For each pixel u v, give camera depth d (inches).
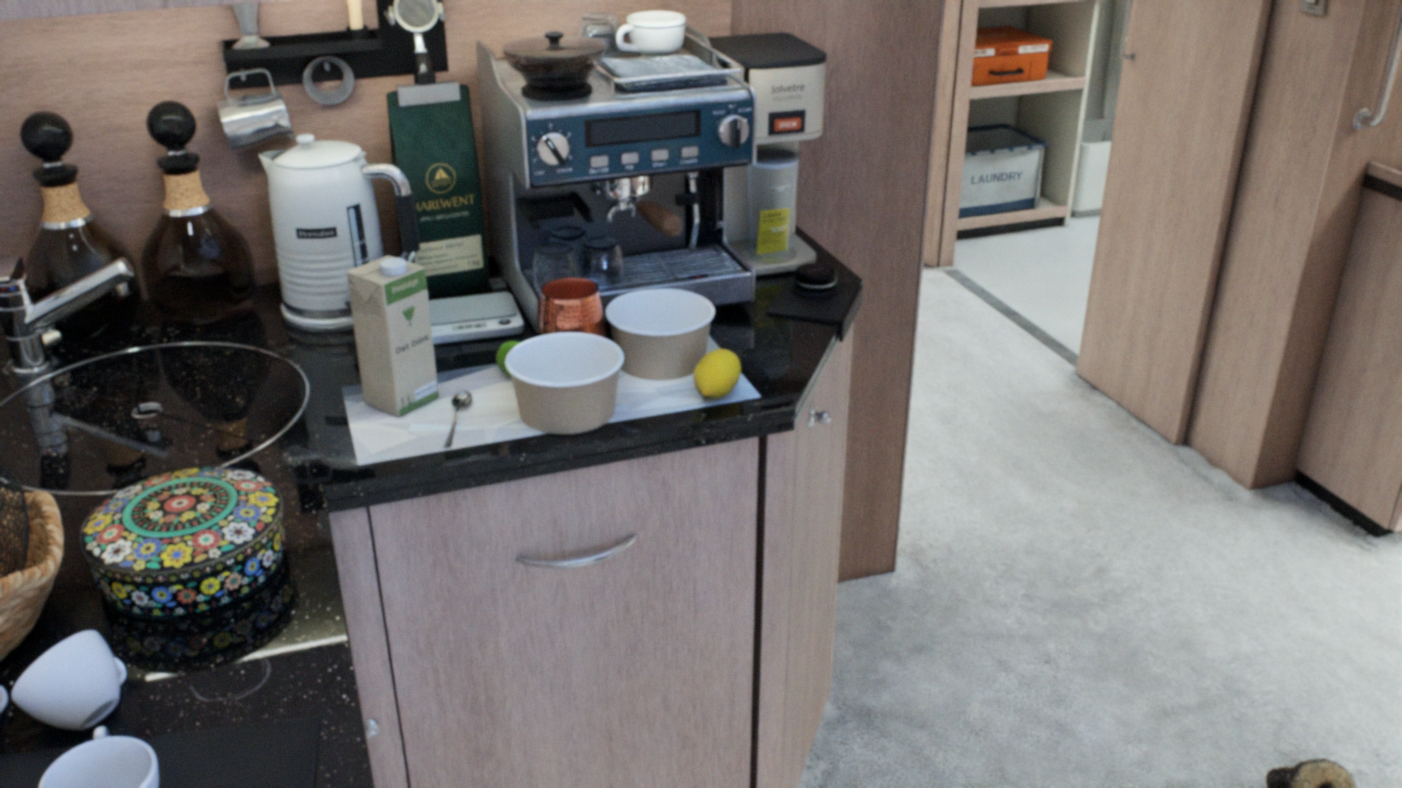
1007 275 172.84
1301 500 121.70
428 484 59.56
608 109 67.26
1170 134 123.68
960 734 93.35
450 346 71.06
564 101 67.52
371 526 60.66
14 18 56.88
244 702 44.84
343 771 41.85
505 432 62.21
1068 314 161.21
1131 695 96.94
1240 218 118.44
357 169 70.57
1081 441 132.20
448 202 74.46
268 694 45.22
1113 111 203.19
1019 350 151.76
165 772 41.55
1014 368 147.45
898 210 94.99
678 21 74.71
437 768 68.04
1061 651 101.81
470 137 73.88
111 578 48.44
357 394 65.79
